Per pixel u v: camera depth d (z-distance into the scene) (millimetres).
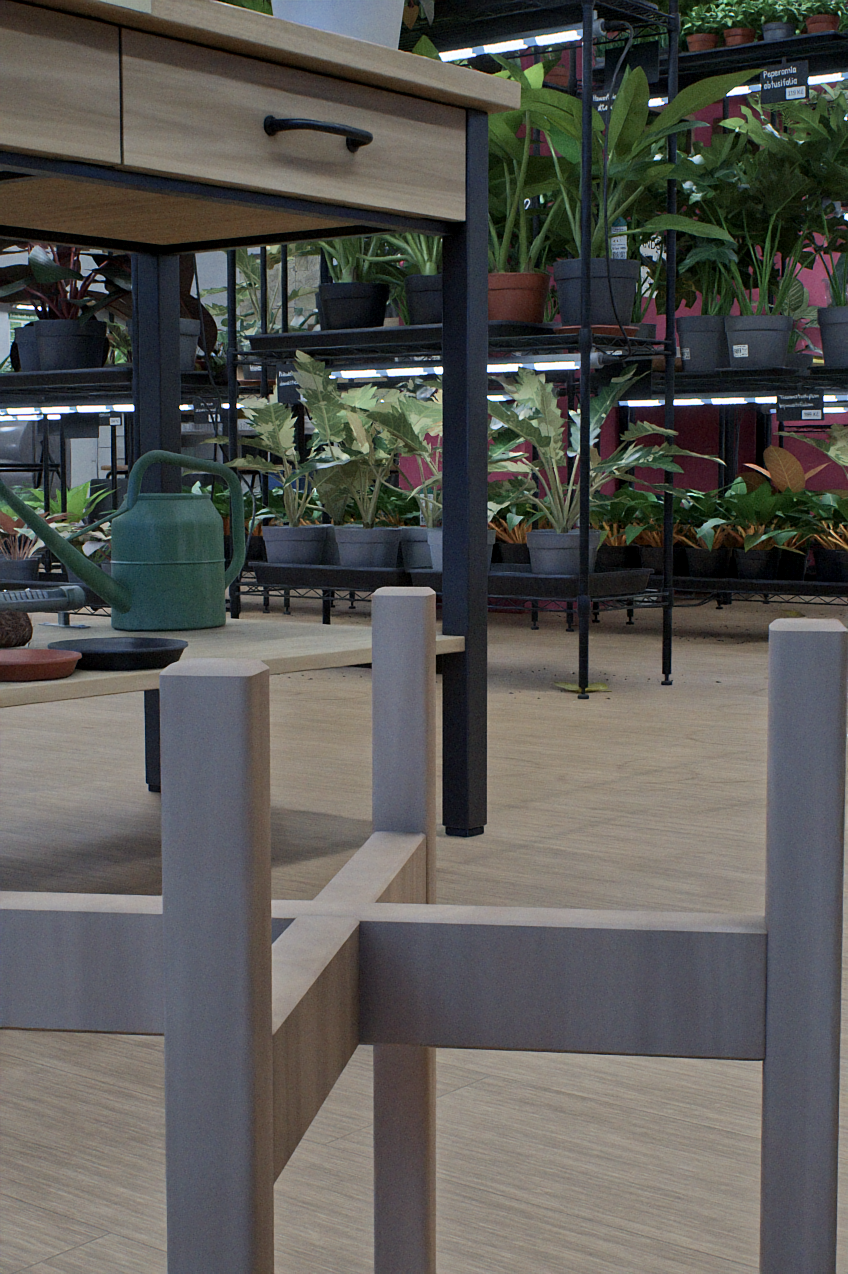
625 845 2248
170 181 1885
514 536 5585
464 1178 1191
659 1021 574
